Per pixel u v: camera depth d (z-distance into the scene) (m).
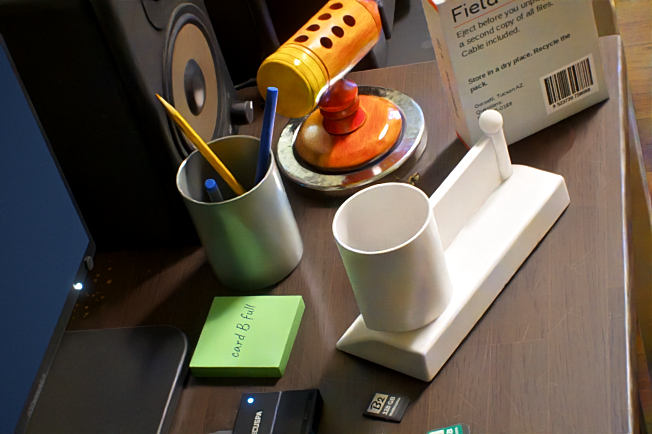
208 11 1.759
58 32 1.480
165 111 1.546
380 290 1.415
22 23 1.480
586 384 1.401
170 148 1.554
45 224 1.459
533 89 1.591
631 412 1.372
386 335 1.444
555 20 1.559
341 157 1.621
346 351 1.482
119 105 1.523
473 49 1.544
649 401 2.352
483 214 1.516
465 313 1.455
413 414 1.422
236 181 1.562
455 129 1.635
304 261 1.575
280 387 1.476
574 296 1.470
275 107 1.512
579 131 1.609
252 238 1.525
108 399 1.490
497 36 1.545
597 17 1.911
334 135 1.636
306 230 1.603
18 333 1.409
